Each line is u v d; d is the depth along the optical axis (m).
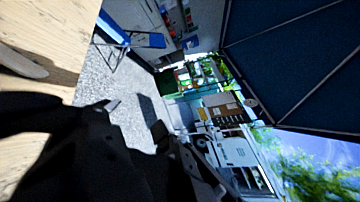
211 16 1.716
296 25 1.229
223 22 1.875
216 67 1.951
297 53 1.254
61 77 0.127
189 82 3.596
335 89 0.984
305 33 1.163
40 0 0.138
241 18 1.657
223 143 3.024
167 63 2.287
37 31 0.122
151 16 1.181
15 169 0.078
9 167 0.076
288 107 1.464
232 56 2.328
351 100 0.851
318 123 1.065
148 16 1.190
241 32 1.865
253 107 1.798
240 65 2.153
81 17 0.192
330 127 0.955
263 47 1.629
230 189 0.054
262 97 1.813
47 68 0.118
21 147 0.084
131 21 1.202
